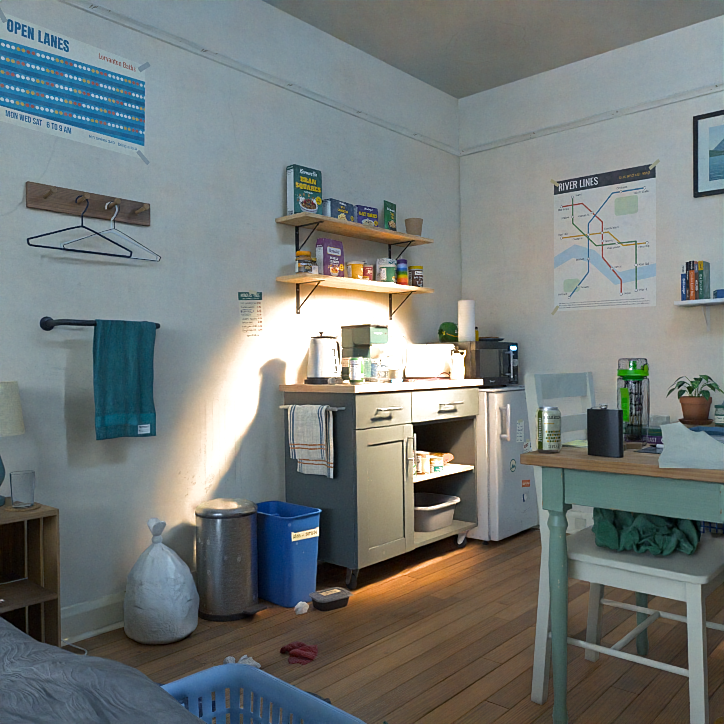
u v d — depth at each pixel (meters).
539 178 4.068
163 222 2.797
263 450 3.175
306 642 2.428
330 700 2.005
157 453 2.760
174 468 2.818
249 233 3.132
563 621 1.811
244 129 3.119
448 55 3.811
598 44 3.702
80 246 2.532
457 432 3.701
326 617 2.668
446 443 3.749
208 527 2.648
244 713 1.655
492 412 3.636
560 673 1.814
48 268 2.442
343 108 3.604
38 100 2.421
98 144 2.587
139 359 2.560
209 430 2.951
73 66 2.517
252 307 3.138
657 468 1.598
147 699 0.768
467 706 1.957
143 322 2.587
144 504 2.713
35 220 2.410
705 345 3.465
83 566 2.522
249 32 3.149
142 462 2.709
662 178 3.600
